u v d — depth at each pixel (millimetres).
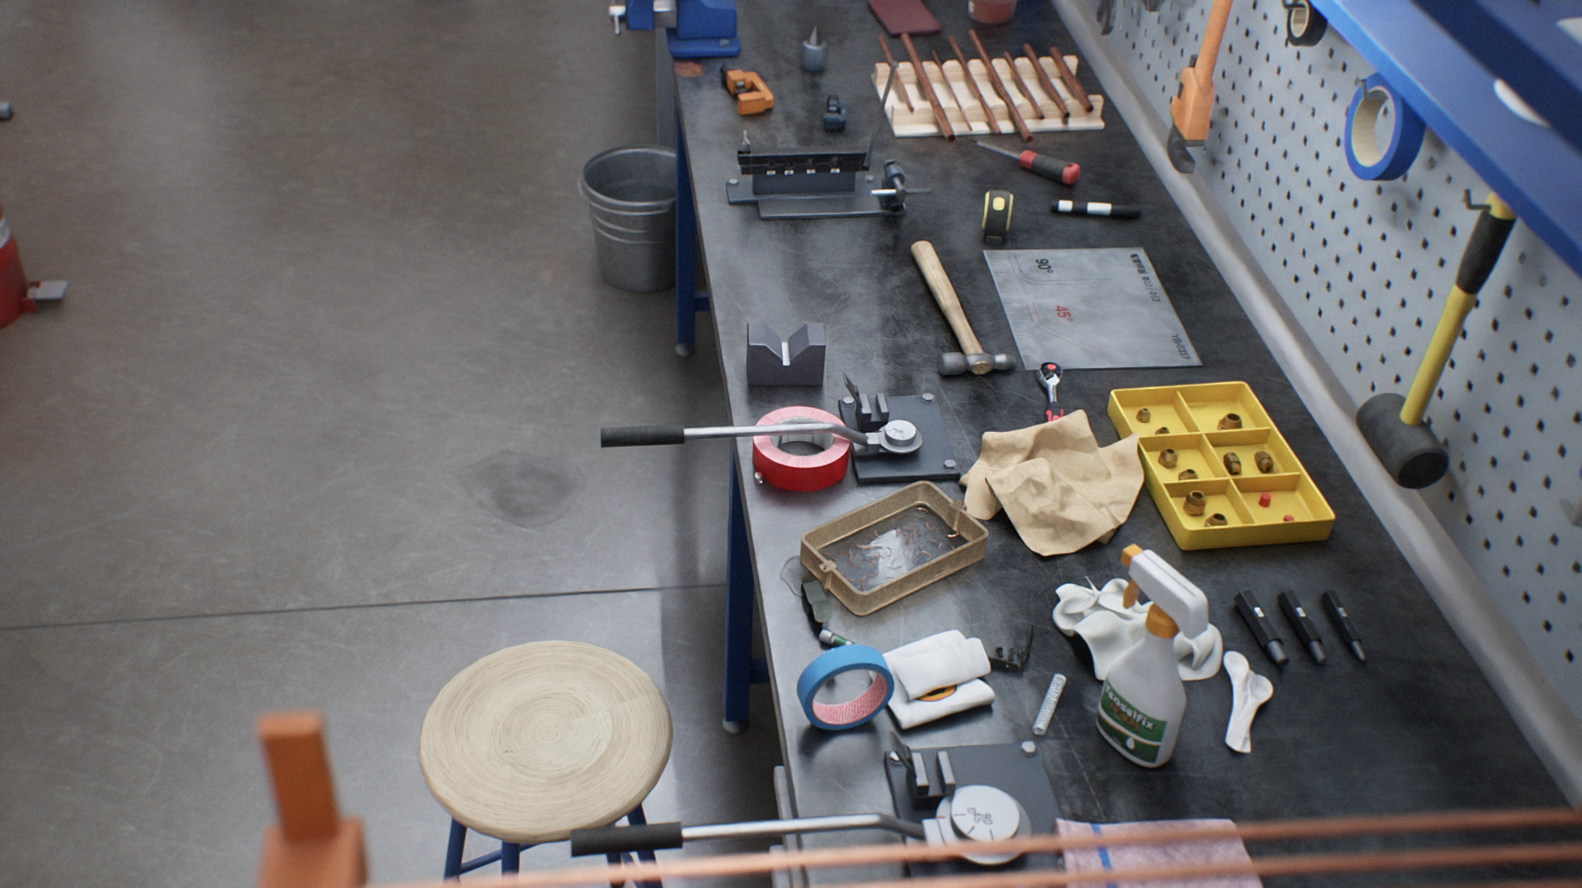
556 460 3202
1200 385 2023
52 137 4175
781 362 2029
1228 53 2169
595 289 3704
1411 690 1667
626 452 3229
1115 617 1686
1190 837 690
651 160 3741
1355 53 1829
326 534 3008
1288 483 1904
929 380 2072
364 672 2735
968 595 1755
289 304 3613
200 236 3826
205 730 2628
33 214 3875
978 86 2738
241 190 4003
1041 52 2872
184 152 4143
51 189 3970
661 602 2889
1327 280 1911
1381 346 1793
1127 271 2291
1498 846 1517
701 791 2553
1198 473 1930
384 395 3356
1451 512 1669
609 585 2920
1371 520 1878
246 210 3929
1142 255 2326
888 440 1916
